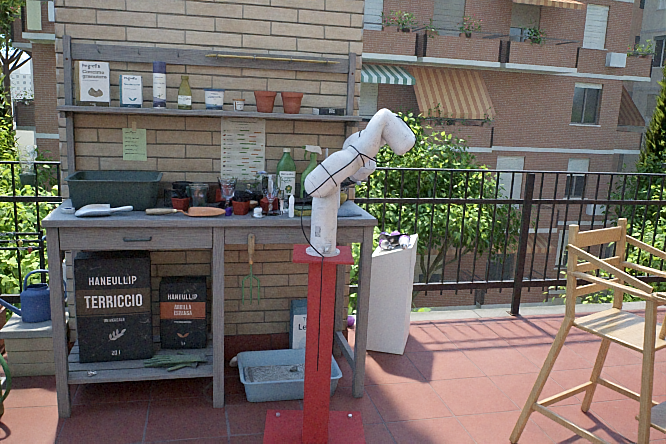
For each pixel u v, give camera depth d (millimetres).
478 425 2458
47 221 2160
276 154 2804
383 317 3098
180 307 2633
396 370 2938
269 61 2679
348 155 1942
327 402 2215
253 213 2390
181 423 2369
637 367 3081
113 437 2244
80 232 2217
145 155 2666
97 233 2232
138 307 2494
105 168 2639
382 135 2011
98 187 2330
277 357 2845
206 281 2862
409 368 2967
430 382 2826
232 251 2860
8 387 2266
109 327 2474
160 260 2787
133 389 2620
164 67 2499
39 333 2647
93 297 2432
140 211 2391
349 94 2780
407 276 3018
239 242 2370
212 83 2669
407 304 3101
